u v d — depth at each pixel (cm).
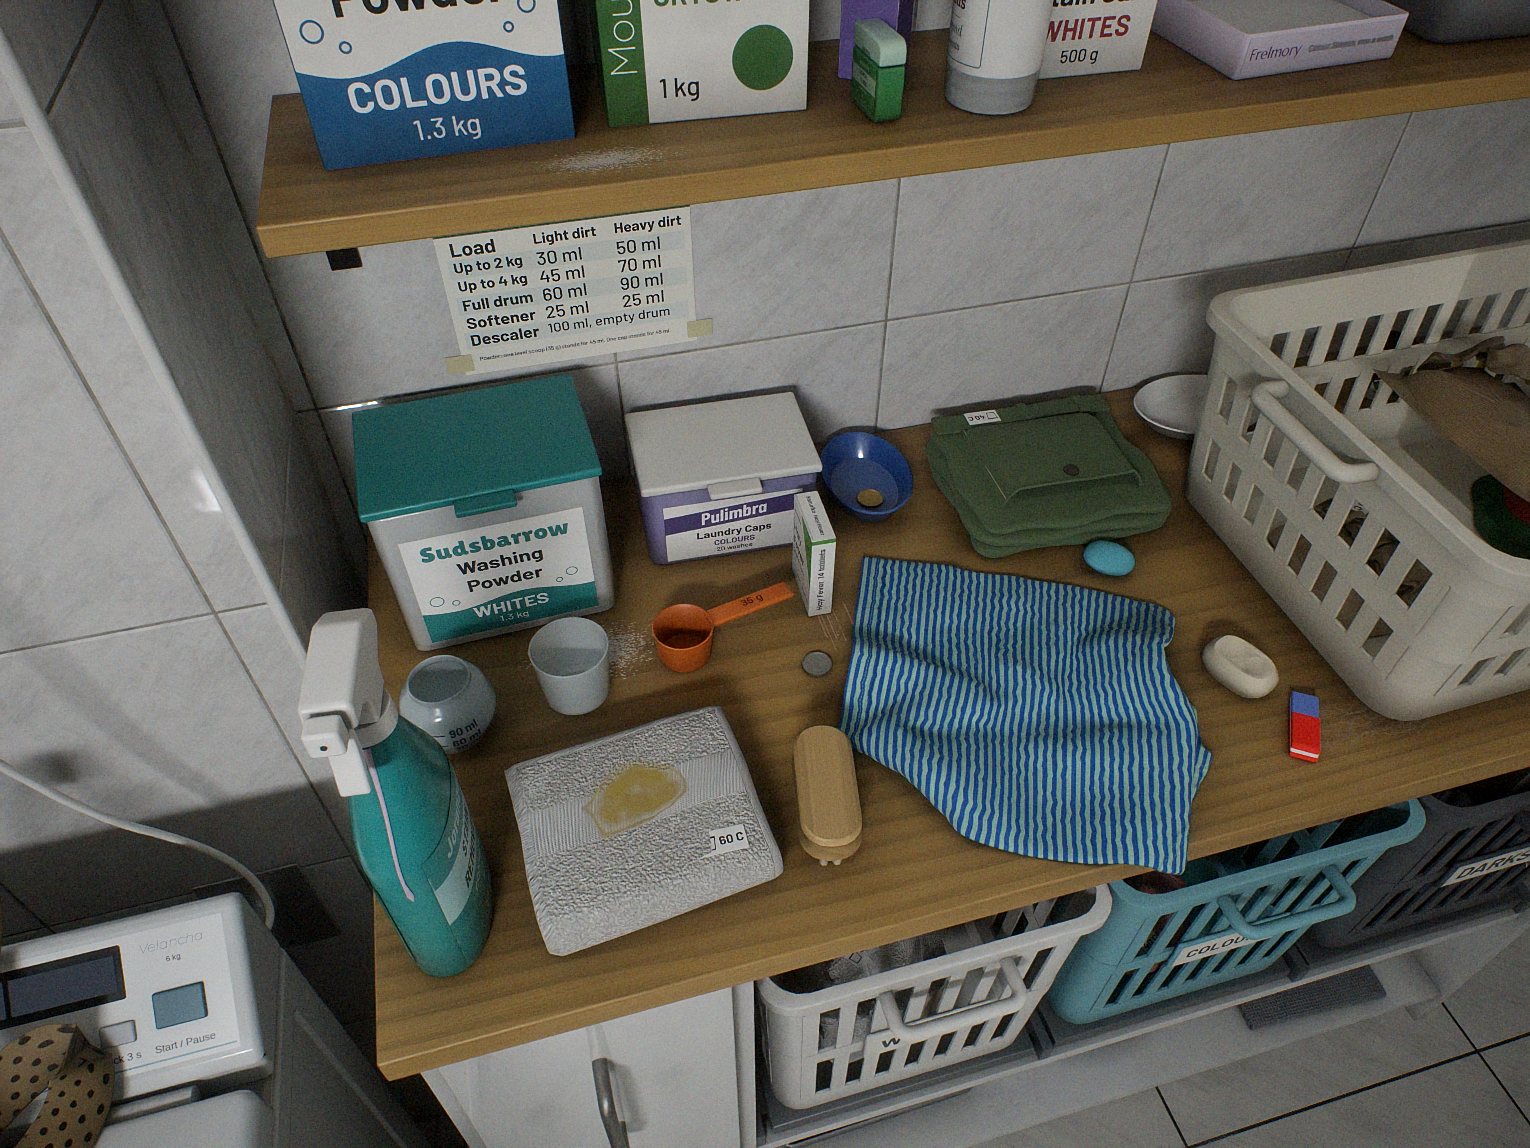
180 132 70.1
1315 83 71.8
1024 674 81.9
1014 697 81.2
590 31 72.8
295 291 79.9
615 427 97.0
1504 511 94.8
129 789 81.0
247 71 68.8
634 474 95.9
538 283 84.6
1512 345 81.7
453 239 80.1
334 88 59.1
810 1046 93.9
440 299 83.5
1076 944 104.2
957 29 65.6
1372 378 108.3
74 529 63.9
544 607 85.6
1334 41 72.4
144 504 64.0
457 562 79.5
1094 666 82.3
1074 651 84.8
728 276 89.2
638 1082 79.7
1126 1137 139.2
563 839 69.5
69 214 51.6
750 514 90.1
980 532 92.4
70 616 68.3
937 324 98.8
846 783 72.3
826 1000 84.4
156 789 81.9
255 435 74.4
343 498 94.2
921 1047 113.4
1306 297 89.2
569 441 79.5
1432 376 83.5
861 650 82.0
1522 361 81.4
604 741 74.8
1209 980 115.6
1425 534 70.2
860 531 95.7
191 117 69.8
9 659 69.3
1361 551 76.7
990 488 94.5
